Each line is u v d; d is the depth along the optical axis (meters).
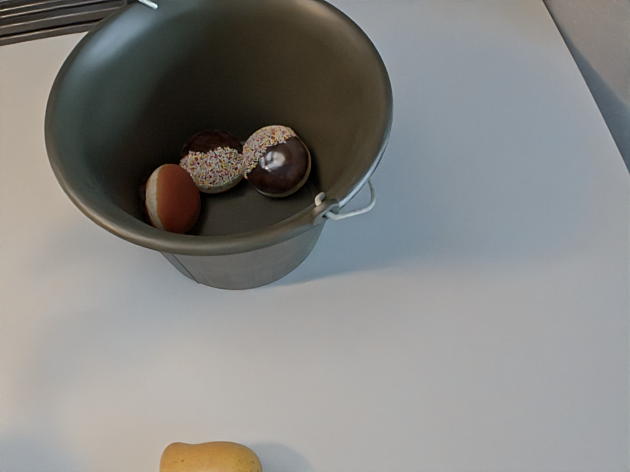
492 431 0.602
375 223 0.709
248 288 0.657
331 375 0.625
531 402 0.617
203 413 0.602
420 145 0.763
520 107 0.799
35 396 0.602
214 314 0.652
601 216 0.725
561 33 0.910
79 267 0.671
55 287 0.659
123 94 0.582
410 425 0.603
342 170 0.588
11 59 0.815
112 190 0.549
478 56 0.840
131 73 0.579
